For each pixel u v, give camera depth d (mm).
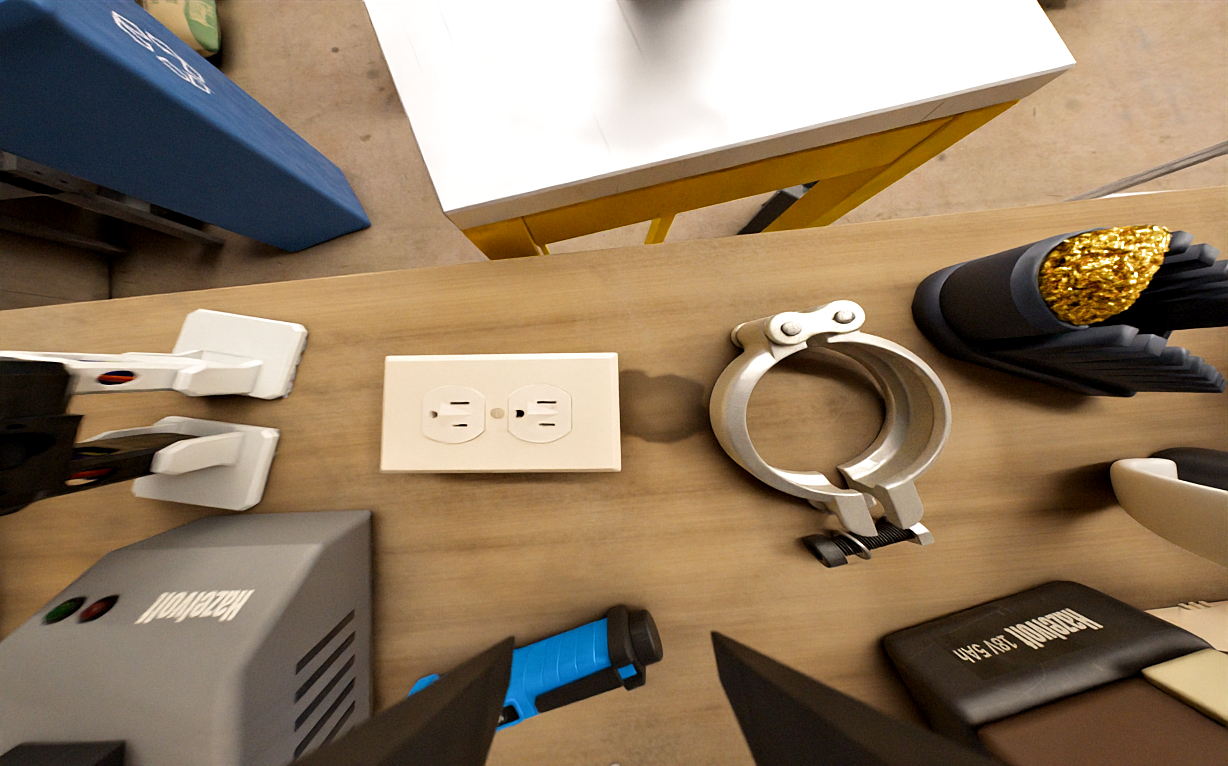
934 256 140
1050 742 85
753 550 130
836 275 140
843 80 123
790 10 126
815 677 125
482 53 128
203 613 90
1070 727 87
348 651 113
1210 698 82
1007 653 106
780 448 134
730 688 50
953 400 134
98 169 660
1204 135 1092
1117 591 125
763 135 121
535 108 125
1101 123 1104
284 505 136
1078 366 114
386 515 134
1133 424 131
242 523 124
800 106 122
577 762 124
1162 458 126
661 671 126
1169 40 1129
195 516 136
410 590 131
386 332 142
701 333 139
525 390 101
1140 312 121
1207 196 140
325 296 145
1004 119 1113
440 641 129
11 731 78
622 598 129
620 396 137
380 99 1174
